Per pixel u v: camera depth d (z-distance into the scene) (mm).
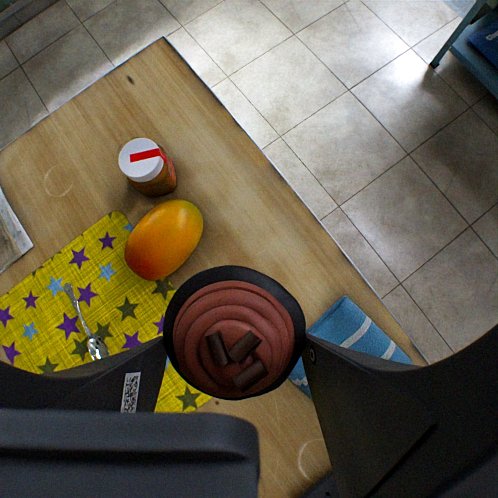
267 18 1364
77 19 1442
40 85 1389
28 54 1428
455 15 1307
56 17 1455
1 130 1363
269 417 394
